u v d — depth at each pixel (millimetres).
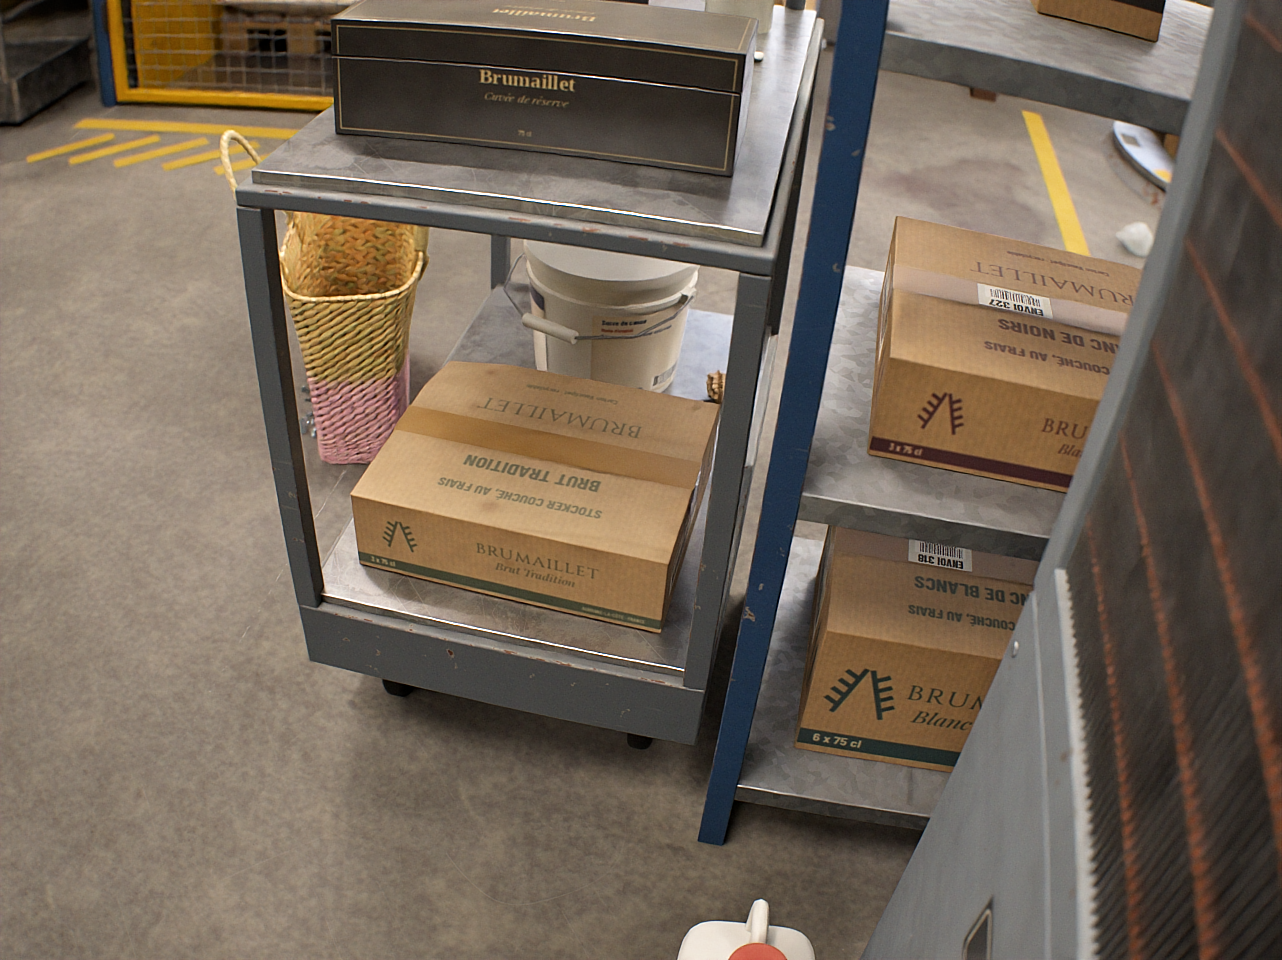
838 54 671
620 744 1322
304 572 1118
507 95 872
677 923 1131
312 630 1173
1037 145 3060
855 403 997
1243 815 323
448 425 1229
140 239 2257
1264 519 364
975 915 624
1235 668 361
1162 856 388
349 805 1218
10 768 1186
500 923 1116
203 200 2415
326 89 3017
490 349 1537
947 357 881
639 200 837
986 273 1008
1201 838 355
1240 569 380
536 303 1407
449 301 2099
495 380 1304
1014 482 920
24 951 996
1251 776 331
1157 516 481
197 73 3145
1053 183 2832
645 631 1145
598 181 860
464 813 1226
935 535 890
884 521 892
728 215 827
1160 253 510
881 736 1145
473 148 901
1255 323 397
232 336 1966
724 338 1599
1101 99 648
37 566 1464
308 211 856
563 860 1187
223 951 1046
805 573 1402
